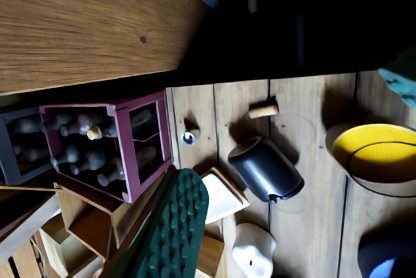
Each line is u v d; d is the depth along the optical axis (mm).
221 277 431
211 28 748
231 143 393
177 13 503
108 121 361
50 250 687
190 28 576
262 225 395
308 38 886
